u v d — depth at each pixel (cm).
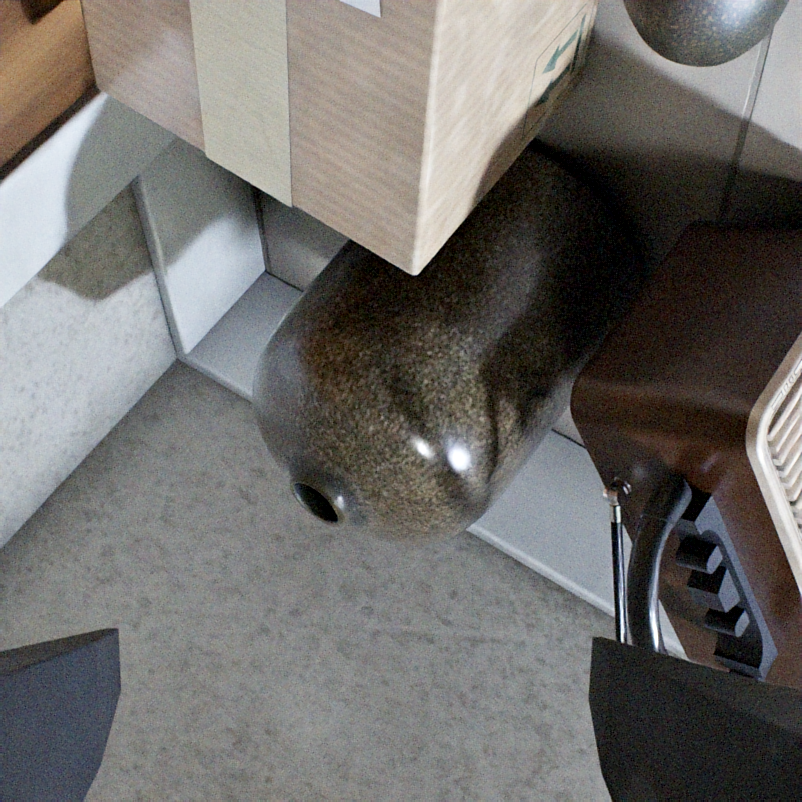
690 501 58.0
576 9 58.9
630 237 71.7
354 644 83.5
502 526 86.2
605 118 66.5
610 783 18.5
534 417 67.4
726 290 60.2
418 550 86.8
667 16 50.3
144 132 76.2
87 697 18.2
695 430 55.9
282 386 66.3
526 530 86.0
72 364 84.8
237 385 92.7
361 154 55.2
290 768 79.4
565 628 83.7
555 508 86.8
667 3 50.0
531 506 87.0
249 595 85.5
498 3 50.5
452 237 66.8
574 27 60.0
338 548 87.1
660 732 16.5
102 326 85.6
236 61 55.7
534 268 66.9
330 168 57.3
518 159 69.3
